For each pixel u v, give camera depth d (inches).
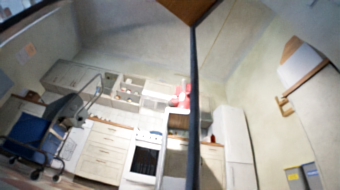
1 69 56.06
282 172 58.33
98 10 107.31
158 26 115.36
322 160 22.74
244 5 89.14
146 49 136.98
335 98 22.82
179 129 63.49
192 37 25.34
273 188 60.10
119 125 73.77
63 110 38.08
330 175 20.12
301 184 39.01
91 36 130.08
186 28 113.39
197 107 15.39
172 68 146.88
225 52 126.07
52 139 34.85
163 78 135.64
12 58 63.36
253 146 85.31
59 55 106.73
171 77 138.89
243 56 120.83
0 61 56.19
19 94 71.01
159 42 128.57
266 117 80.35
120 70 130.23
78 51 134.76
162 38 124.66
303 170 41.61
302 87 32.10
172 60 143.88
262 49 95.70
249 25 100.56
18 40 64.13
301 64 33.60
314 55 29.58
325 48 25.28
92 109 99.84
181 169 67.43
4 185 13.62
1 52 55.49
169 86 113.71
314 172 35.87
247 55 115.31
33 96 74.40
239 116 94.09
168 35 121.34
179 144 75.29
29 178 26.01
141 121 103.22
